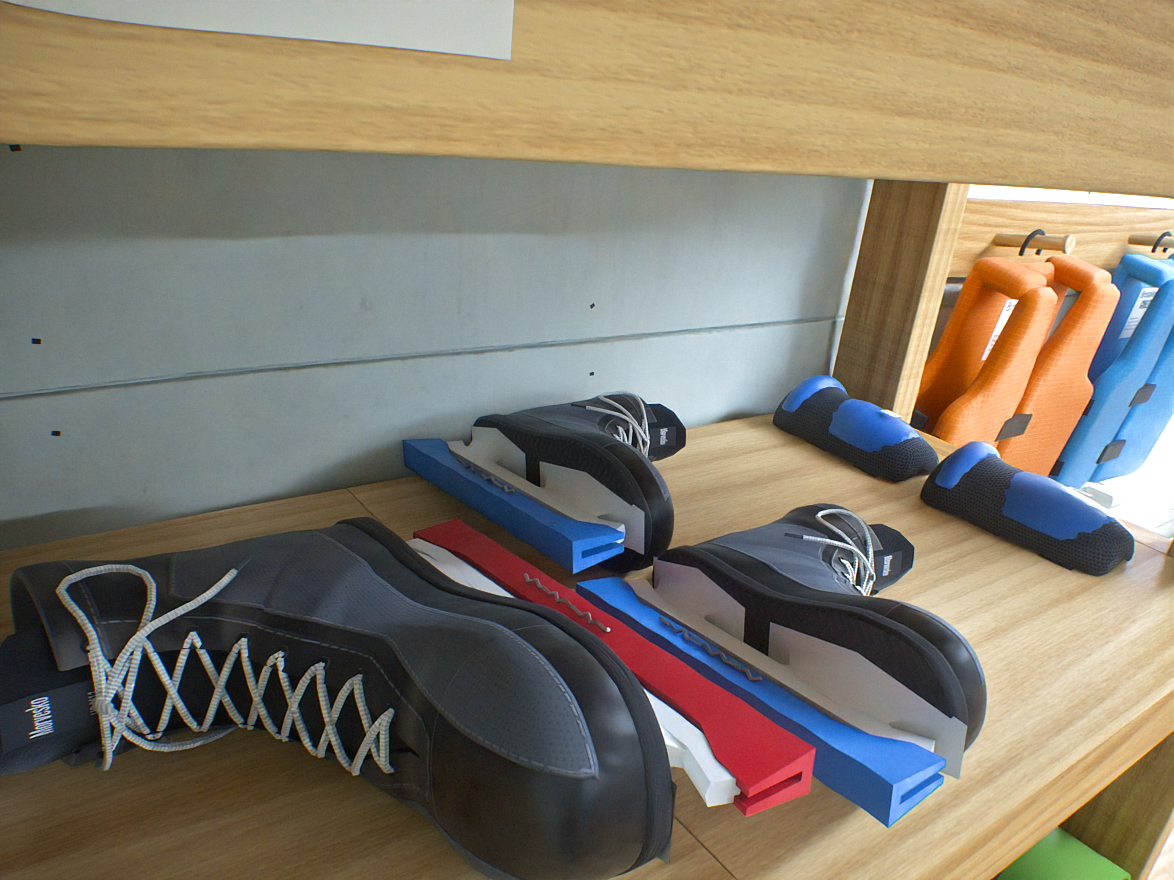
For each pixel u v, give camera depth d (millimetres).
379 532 495
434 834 405
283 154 591
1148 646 632
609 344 825
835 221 951
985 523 768
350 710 386
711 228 848
